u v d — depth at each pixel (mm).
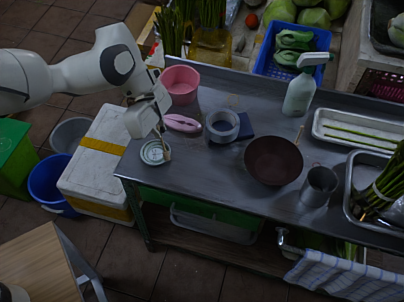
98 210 1476
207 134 1124
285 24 1586
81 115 2218
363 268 1001
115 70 810
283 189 1077
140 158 1134
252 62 1618
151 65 1841
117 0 2852
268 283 1679
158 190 1136
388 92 1629
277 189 1077
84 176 1407
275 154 1141
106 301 1501
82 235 1799
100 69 799
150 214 1862
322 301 1638
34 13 2754
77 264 1370
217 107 1252
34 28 2658
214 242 1578
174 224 1622
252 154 1121
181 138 1178
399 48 1134
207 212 1159
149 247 1693
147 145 1142
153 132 1003
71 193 1399
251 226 1147
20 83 594
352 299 1202
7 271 1035
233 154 1145
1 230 1811
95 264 1721
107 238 1791
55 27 2667
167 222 1627
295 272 1138
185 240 1582
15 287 986
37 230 1103
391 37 1157
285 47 1523
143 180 1090
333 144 1169
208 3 1762
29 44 2564
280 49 1563
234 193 1068
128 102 1730
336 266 1013
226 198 1059
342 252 1504
